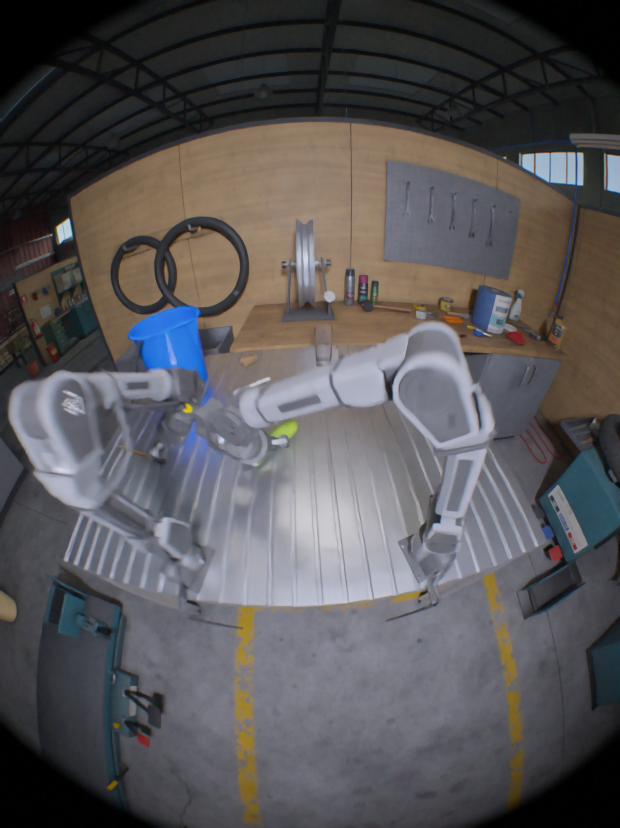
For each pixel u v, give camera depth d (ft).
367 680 2.346
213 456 2.093
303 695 2.182
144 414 2.540
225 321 5.693
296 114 16.648
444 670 2.257
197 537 1.522
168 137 16.043
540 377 4.350
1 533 2.882
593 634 1.496
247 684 2.273
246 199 3.900
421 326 0.748
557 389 5.858
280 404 0.956
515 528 1.430
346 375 0.771
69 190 15.839
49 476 0.484
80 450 0.541
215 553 1.445
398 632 2.937
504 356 4.022
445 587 2.539
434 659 2.454
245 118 16.376
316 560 1.468
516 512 1.525
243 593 1.256
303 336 3.970
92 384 0.665
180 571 1.146
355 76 8.886
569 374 5.268
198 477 1.919
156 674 2.071
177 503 1.722
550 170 8.539
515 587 3.071
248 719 1.760
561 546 2.987
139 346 2.148
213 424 1.274
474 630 2.683
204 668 2.383
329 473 1.959
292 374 3.037
